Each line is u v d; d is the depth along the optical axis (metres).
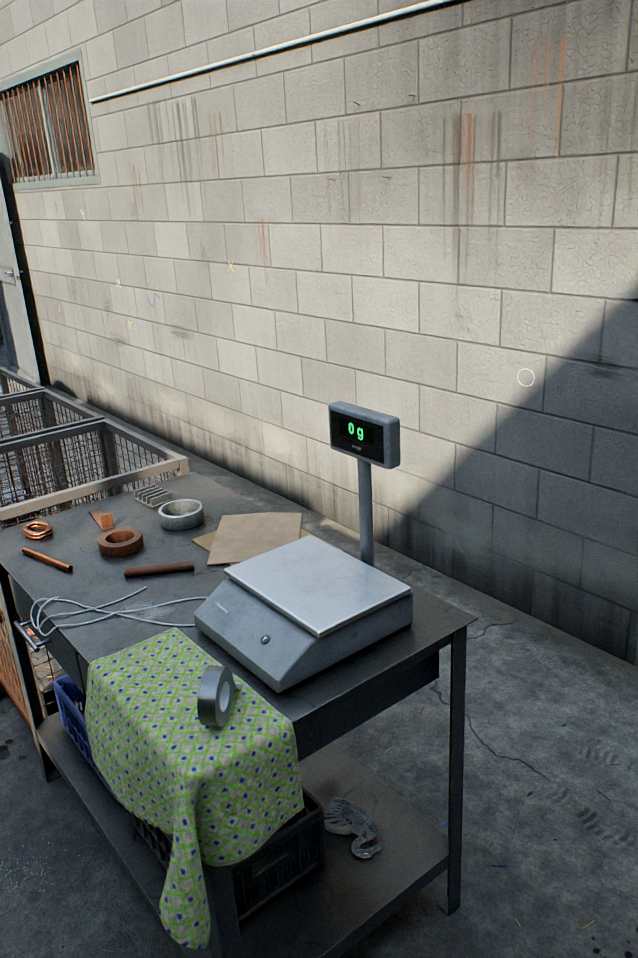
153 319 4.917
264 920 1.594
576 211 2.358
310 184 3.323
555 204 2.408
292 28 3.145
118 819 1.871
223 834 1.203
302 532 1.912
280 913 1.607
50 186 5.677
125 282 5.102
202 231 4.143
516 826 2.031
